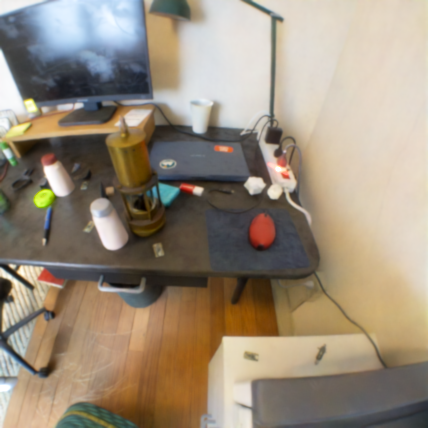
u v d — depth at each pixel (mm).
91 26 433
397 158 413
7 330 867
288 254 438
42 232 460
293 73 649
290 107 752
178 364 950
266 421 209
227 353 425
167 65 652
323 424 232
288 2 474
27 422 740
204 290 1185
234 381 392
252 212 511
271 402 221
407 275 391
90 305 1105
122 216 495
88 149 695
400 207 413
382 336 444
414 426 216
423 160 344
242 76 675
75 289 1157
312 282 744
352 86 543
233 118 807
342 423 231
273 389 229
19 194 546
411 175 378
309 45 567
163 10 435
